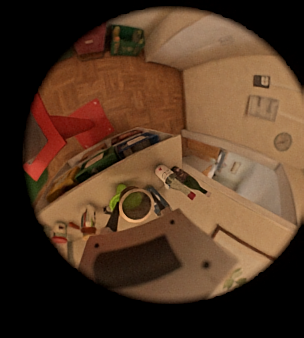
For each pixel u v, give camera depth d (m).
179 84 1.201
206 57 0.539
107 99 0.631
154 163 0.404
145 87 0.869
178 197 0.479
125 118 0.896
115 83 0.595
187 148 2.236
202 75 0.855
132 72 0.643
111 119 0.773
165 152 0.430
